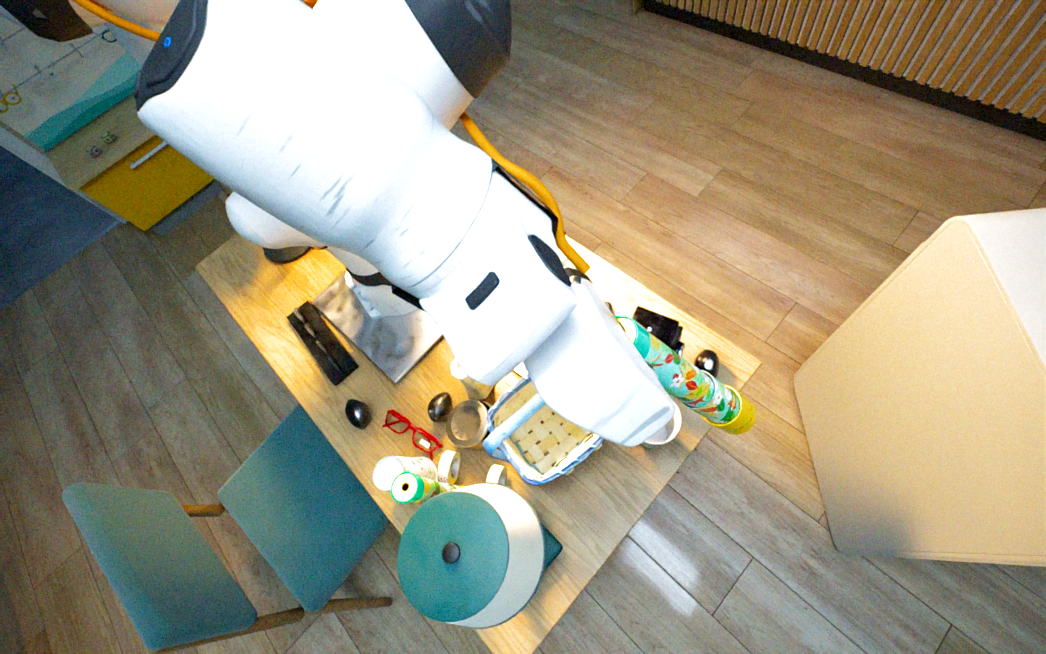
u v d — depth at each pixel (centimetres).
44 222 262.9
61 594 161.4
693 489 140.5
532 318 19.7
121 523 84.7
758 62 218.2
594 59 240.8
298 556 106.5
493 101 240.1
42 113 201.6
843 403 115.7
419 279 22.3
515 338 20.0
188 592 81.2
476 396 84.8
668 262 178.0
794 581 125.8
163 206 226.8
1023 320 63.5
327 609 109.9
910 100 192.2
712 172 193.7
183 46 15.3
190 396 189.8
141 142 202.3
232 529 160.9
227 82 15.6
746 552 130.8
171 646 73.4
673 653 123.4
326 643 139.5
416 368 91.6
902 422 92.1
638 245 183.9
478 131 27.5
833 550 127.3
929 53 173.0
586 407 23.2
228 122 16.2
